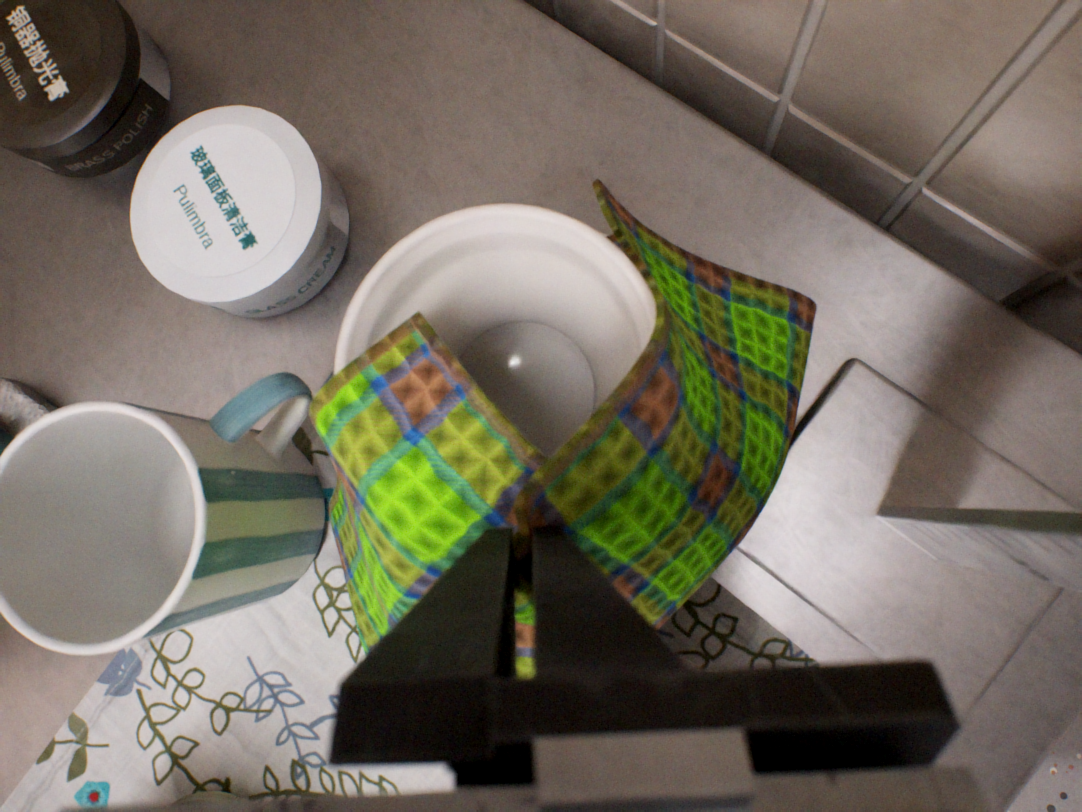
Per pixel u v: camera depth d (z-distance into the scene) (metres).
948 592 0.288
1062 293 0.317
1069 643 0.291
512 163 0.349
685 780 0.080
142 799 0.334
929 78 0.260
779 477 0.303
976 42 0.234
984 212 0.304
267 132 0.325
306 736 0.327
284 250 0.317
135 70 0.351
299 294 0.342
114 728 0.340
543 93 0.352
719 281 0.293
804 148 0.352
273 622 0.336
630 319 0.221
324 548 0.337
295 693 0.330
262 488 0.281
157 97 0.369
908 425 0.298
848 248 0.322
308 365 0.351
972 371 0.309
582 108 0.348
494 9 0.361
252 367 0.355
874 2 0.247
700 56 0.343
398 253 0.222
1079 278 0.300
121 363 0.365
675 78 0.376
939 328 0.313
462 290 0.244
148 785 0.334
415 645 0.106
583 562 0.149
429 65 0.362
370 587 0.283
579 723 0.084
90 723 0.342
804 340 0.301
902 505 0.295
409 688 0.093
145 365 0.363
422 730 0.089
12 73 0.348
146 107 0.363
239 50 0.378
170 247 0.324
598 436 0.192
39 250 0.380
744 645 0.307
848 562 0.295
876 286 0.319
